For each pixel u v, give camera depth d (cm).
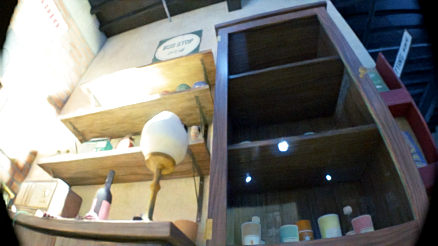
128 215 99.8
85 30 218.8
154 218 95.6
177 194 100.1
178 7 230.6
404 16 207.4
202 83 114.1
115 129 128.7
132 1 226.2
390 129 52.9
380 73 108.8
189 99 109.0
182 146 69.9
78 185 118.9
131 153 91.0
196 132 100.2
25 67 146.1
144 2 227.1
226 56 93.7
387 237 38.8
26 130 142.6
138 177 106.0
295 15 100.2
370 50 242.5
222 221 51.2
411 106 84.4
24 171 137.8
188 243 51.8
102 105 157.5
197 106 112.3
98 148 107.7
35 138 151.6
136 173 103.2
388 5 209.6
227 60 92.0
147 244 43.3
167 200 99.6
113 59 212.2
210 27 195.3
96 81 141.7
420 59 249.8
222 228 50.2
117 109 116.3
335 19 153.4
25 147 141.3
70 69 195.0
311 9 100.2
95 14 235.8
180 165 96.0
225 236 48.9
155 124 67.9
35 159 148.6
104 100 154.2
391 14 210.0
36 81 156.8
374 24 227.8
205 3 226.8
